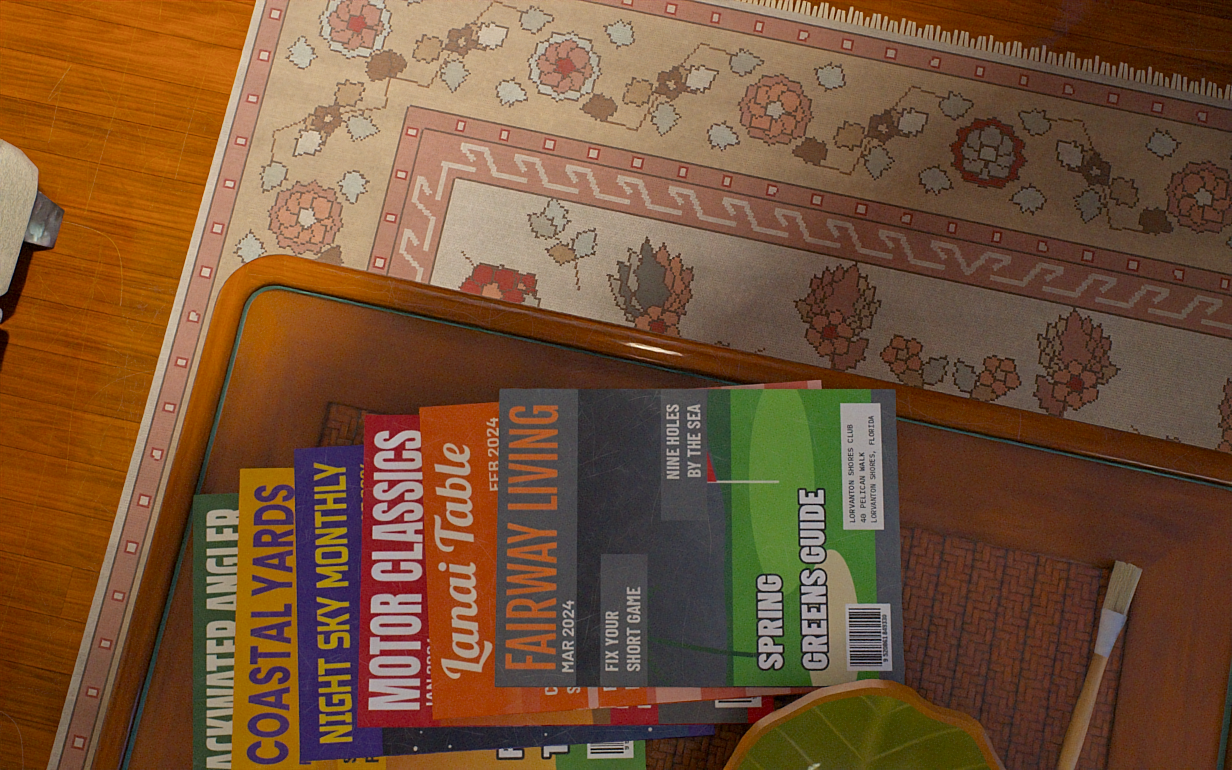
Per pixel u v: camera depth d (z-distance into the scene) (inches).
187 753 23.44
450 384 24.52
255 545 23.54
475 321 24.48
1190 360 44.83
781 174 45.87
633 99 46.31
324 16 46.79
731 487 23.20
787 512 23.13
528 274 45.28
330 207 45.65
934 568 24.10
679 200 45.71
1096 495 24.21
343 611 23.23
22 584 43.78
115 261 45.57
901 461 24.30
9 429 44.61
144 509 43.95
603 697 22.75
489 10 46.83
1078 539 24.08
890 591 22.91
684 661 22.71
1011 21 47.05
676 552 23.01
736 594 22.90
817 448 23.32
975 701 23.72
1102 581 24.07
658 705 22.87
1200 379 44.72
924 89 46.38
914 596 24.02
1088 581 24.07
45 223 44.47
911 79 46.44
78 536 44.04
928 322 45.03
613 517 23.11
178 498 23.94
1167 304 45.14
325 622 23.20
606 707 22.75
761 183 45.82
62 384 44.87
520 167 45.90
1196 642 23.78
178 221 45.80
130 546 43.75
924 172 45.89
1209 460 24.10
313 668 23.07
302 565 23.36
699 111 46.24
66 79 46.63
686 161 45.94
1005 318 45.05
